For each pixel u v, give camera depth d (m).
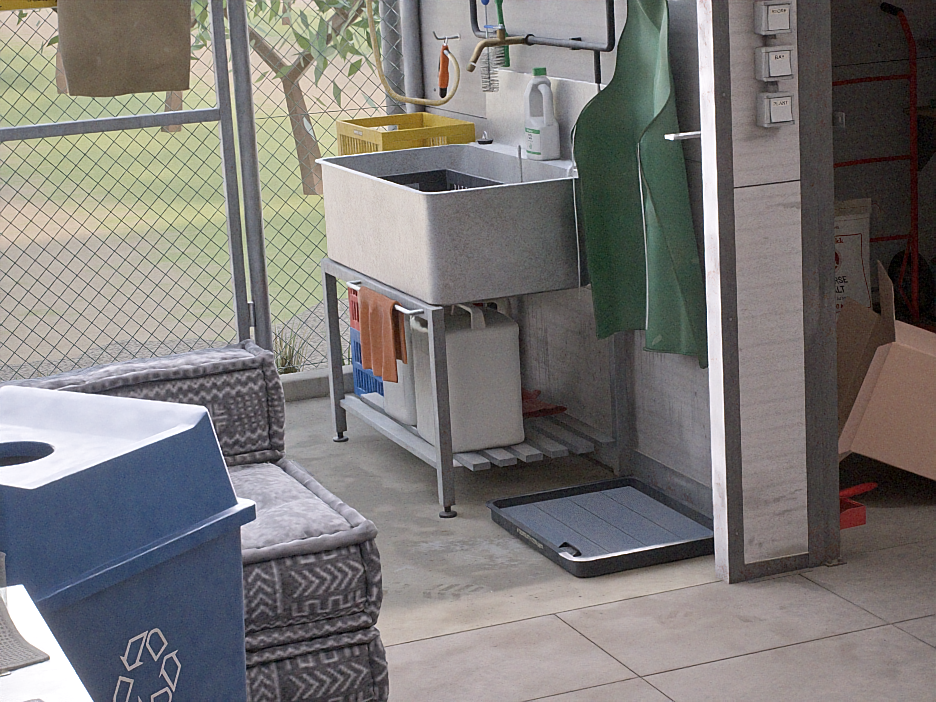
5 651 2.201
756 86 4.446
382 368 5.363
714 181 4.460
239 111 6.388
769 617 4.430
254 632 3.847
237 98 6.382
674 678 4.121
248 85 6.374
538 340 6.005
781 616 4.432
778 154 4.498
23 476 2.831
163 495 2.909
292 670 3.875
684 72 4.929
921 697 3.954
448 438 5.235
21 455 3.030
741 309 4.535
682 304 4.988
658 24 4.926
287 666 3.874
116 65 6.144
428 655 4.325
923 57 7.298
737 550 4.645
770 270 4.544
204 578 2.991
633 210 5.222
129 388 4.259
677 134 4.596
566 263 5.281
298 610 3.853
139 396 4.260
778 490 4.659
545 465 5.705
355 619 3.914
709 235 4.515
